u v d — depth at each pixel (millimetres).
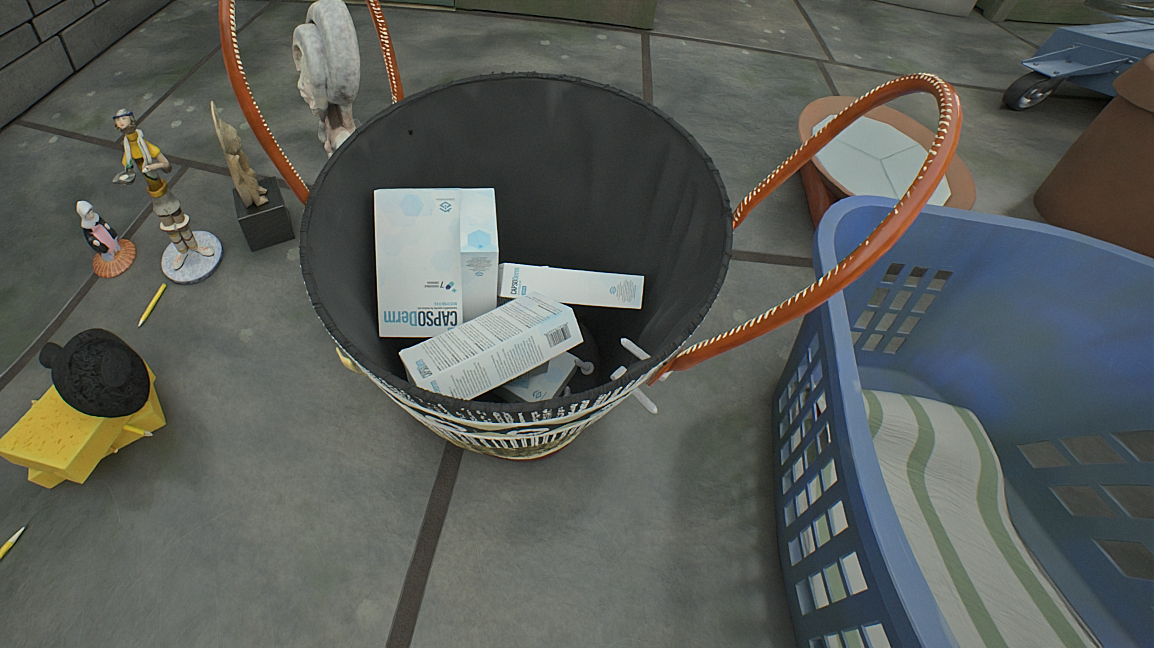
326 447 571
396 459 564
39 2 1139
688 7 1540
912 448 483
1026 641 406
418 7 1521
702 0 1586
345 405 619
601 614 420
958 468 471
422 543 483
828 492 364
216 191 927
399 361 586
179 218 736
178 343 671
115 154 1008
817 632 365
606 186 637
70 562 449
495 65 1264
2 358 621
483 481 543
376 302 561
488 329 484
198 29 1465
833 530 349
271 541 472
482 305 550
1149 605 419
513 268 553
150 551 455
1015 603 421
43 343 646
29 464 461
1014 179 909
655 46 1342
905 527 448
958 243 495
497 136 645
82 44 1302
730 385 624
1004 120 1083
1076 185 768
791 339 669
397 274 533
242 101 405
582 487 532
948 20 1586
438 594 438
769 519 479
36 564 450
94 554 453
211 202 904
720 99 1153
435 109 601
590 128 622
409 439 585
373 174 559
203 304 730
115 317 694
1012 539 454
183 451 545
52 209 870
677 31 1412
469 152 645
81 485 501
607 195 639
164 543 461
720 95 1166
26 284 726
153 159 997
